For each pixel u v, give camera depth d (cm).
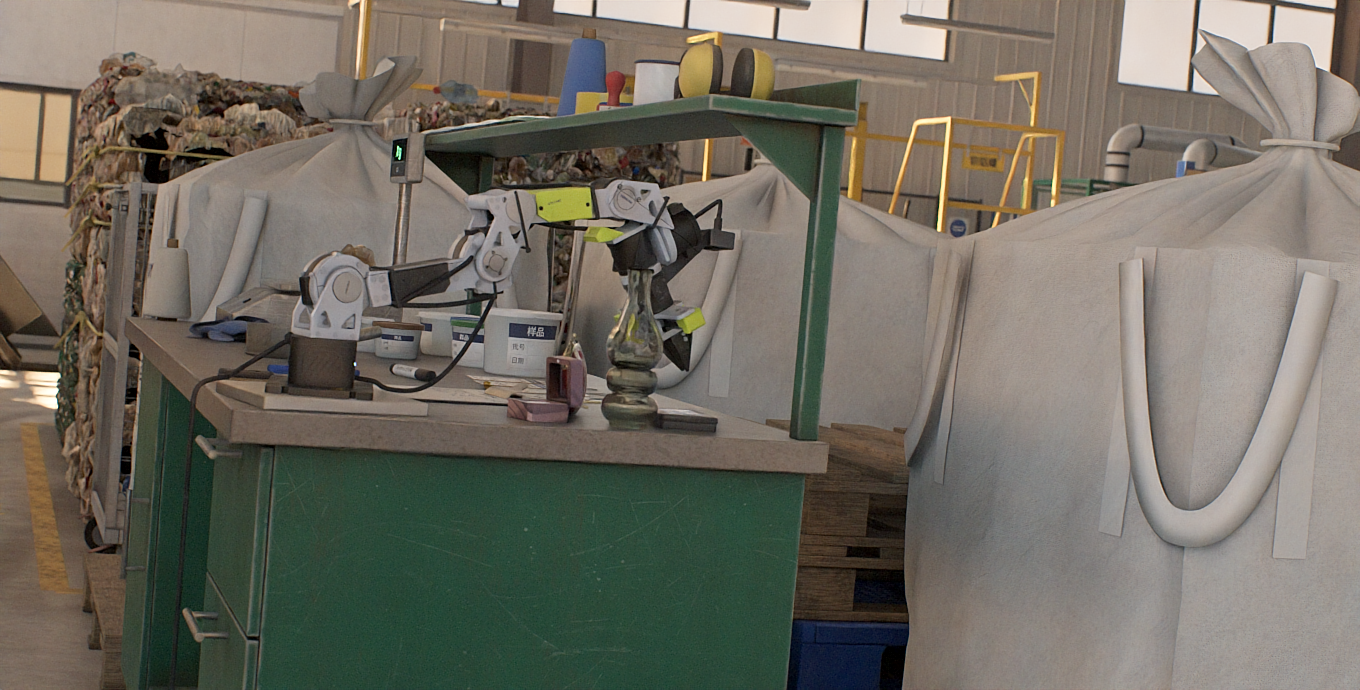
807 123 261.8
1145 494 284.2
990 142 2226.4
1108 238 311.4
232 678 252.4
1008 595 319.8
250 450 250.6
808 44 2167.3
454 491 248.9
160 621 384.8
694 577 259.2
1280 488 280.7
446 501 248.7
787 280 507.3
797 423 262.9
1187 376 283.5
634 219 267.0
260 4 1565.5
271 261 468.6
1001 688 316.4
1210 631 281.6
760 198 528.7
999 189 2235.0
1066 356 308.0
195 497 385.3
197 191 465.6
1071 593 301.2
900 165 2197.0
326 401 242.8
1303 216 308.8
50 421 1025.5
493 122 382.9
